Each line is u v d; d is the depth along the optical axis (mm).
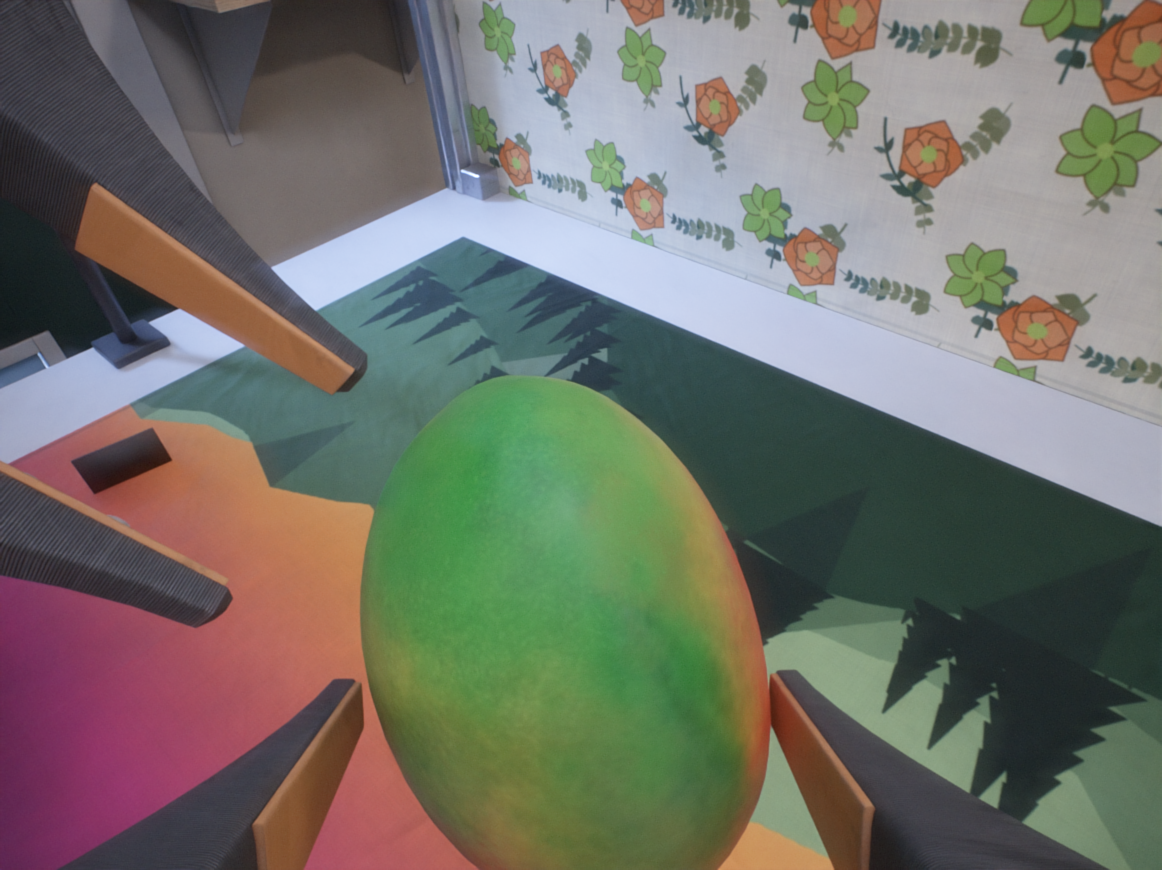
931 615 540
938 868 74
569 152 974
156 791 479
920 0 618
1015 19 582
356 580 593
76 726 515
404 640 99
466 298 894
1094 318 658
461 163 1083
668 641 94
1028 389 716
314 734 104
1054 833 431
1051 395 708
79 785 485
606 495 92
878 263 766
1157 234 595
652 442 108
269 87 1549
